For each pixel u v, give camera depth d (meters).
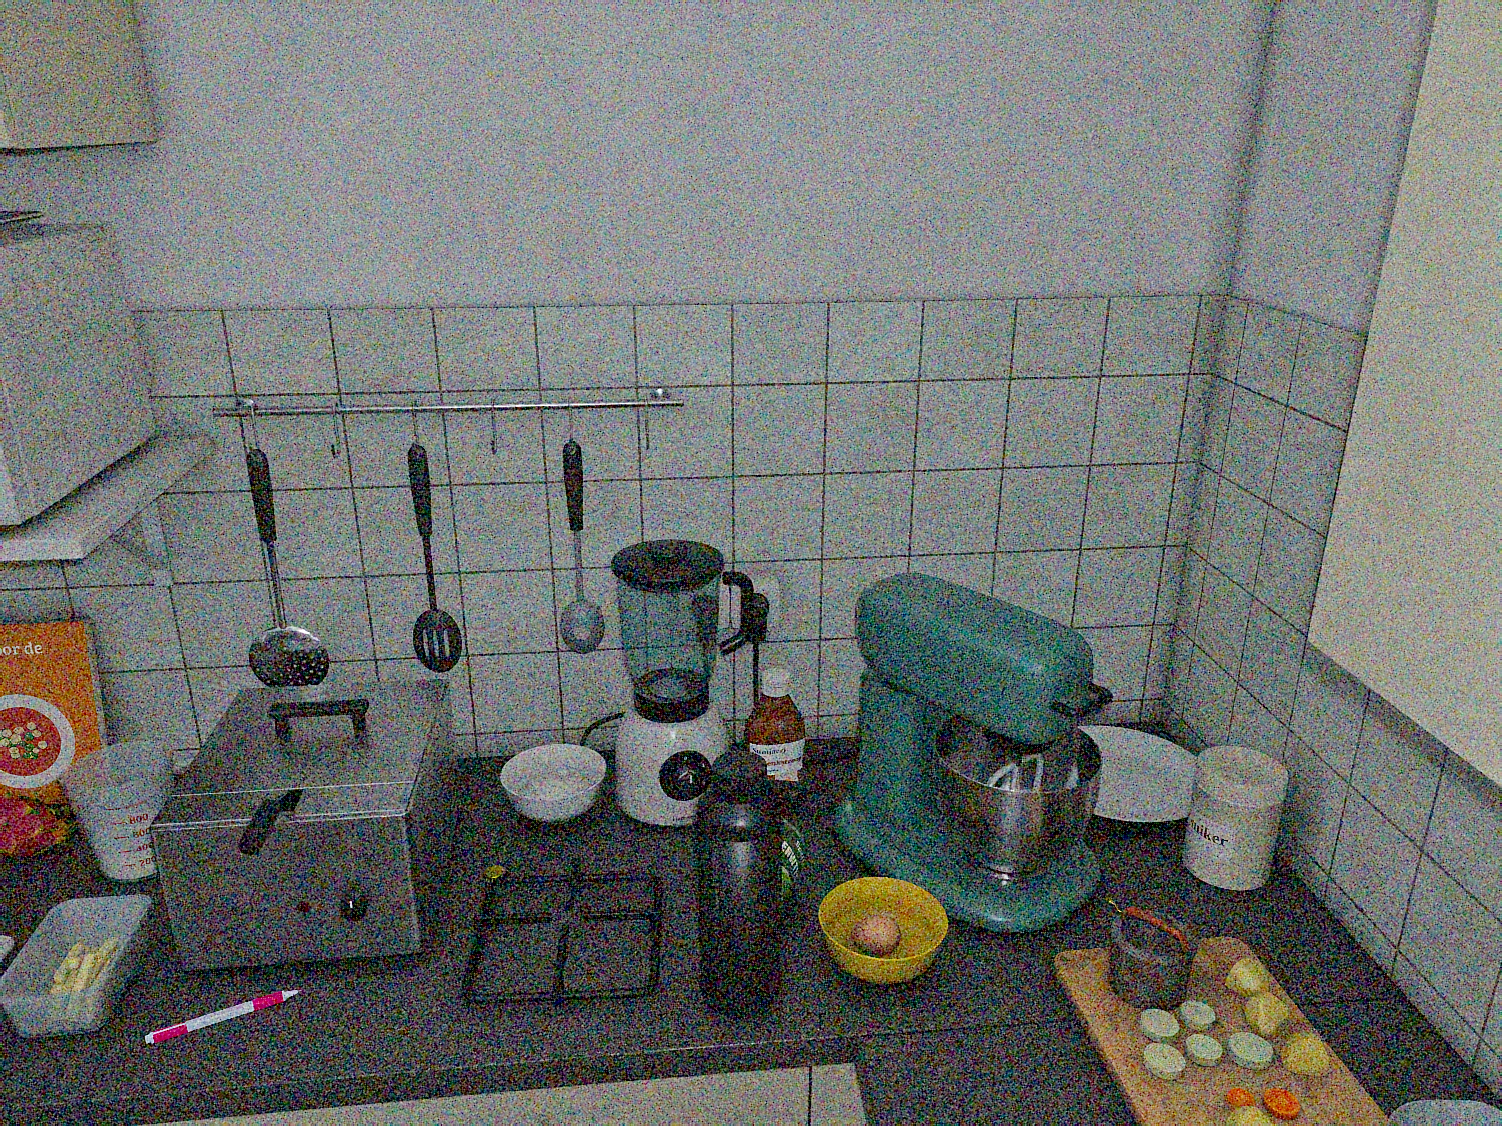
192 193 1.420
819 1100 1.284
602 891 1.439
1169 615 1.772
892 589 1.448
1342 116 1.338
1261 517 1.521
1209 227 1.567
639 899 1.425
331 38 1.374
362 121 1.410
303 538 1.585
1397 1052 1.200
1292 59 1.433
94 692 1.597
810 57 1.436
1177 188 1.543
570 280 1.503
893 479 1.643
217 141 1.402
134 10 1.344
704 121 1.450
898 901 1.357
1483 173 0.648
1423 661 0.710
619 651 1.697
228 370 1.493
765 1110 1.281
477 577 1.632
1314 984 1.291
